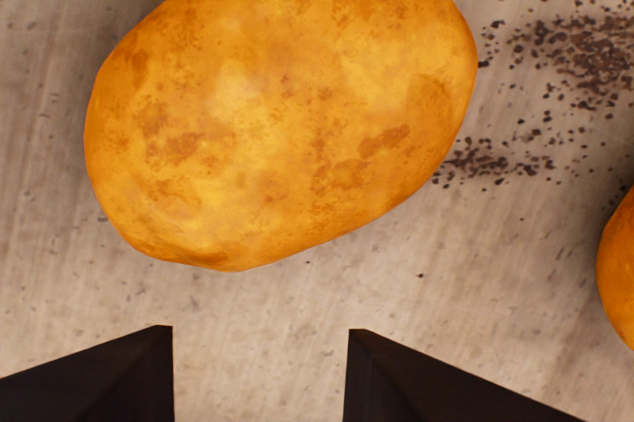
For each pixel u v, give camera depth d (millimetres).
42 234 252
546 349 314
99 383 57
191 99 188
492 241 289
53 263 256
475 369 309
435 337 299
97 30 232
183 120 189
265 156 190
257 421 296
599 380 327
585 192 290
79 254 257
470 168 275
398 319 293
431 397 56
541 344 312
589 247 300
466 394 56
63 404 52
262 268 273
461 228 284
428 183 274
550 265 299
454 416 52
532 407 53
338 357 293
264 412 295
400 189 202
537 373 317
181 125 189
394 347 69
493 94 267
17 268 254
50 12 227
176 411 287
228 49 186
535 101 271
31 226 250
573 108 276
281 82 183
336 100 184
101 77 202
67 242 254
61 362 61
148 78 191
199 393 286
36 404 51
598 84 274
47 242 253
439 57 189
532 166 281
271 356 287
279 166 191
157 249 214
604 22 265
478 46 259
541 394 322
